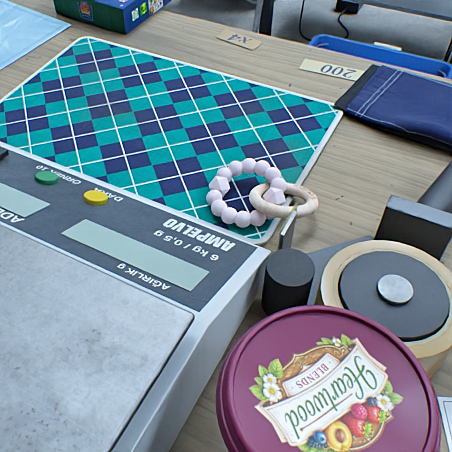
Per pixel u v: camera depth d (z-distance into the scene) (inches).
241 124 23.31
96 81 25.95
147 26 29.58
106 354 12.01
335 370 11.21
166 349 12.02
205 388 15.70
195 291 14.32
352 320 11.96
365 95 23.77
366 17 94.80
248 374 11.23
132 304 12.85
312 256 18.55
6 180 18.26
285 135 22.70
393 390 10.87
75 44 28.28
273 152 22.03
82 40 28.52
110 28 29.39
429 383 10.81
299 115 23.55
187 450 14.56
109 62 27.00
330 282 15.36
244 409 10.75
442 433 14.56
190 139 22.80
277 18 95.93
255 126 23.18
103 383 11.56
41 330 12.48
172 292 14.12
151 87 25.42
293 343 11.66
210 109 24.11
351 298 14.82
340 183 20.97
